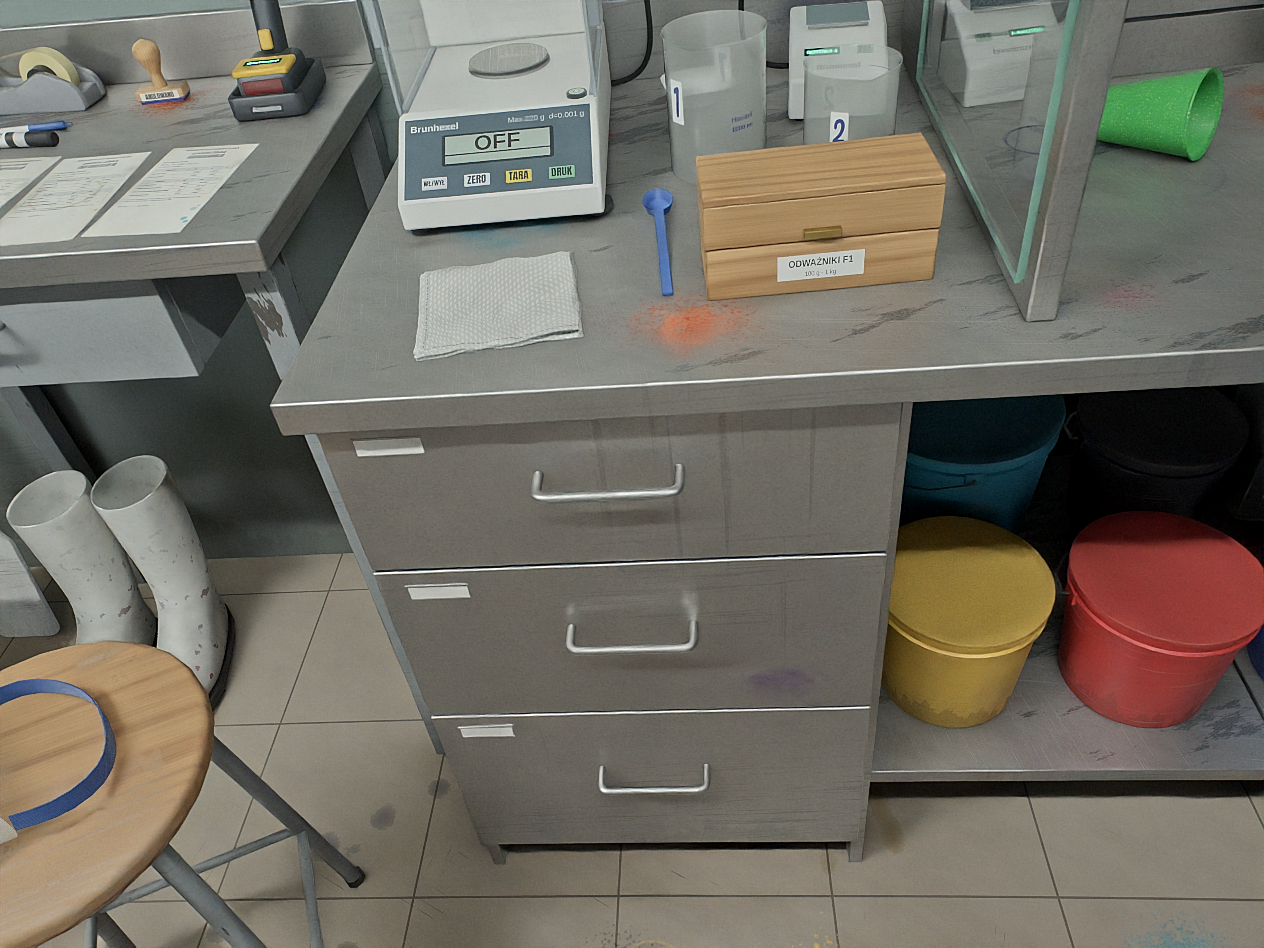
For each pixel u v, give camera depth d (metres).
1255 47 1.114
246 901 1.441
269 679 1.747
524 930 1.365
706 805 1.266
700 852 1.423
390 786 1.558
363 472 0.900
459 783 1.256
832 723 1.132
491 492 0.910
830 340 0.806
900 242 0.834
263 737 1.655
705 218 0.817
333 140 1.148
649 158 1.111
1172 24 1.101
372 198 1.382
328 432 0.836
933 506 1.397
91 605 1.670
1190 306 0.789
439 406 0.812
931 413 1.406
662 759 1.199
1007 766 1.266
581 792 1.258
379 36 0.969
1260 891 1.310
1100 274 0.838
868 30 1.117
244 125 1.177
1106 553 1.255
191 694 0.952
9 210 1.052
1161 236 0.872
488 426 0.856
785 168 0.835
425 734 1.625
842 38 1.119
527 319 0.868
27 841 0.851
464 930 1.374
